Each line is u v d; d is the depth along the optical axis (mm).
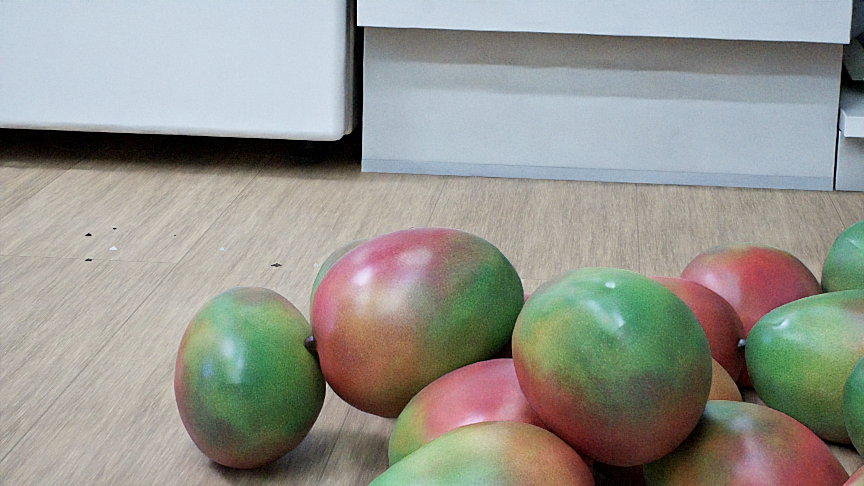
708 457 933
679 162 1918
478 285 1075
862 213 1813
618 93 1907
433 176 1931
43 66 1885
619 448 919
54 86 1889
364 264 1077
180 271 1552
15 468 1116
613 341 886
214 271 1554
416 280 1065
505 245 1661
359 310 1064
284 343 1085
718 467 928
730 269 1259
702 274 1265
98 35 1873
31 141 2058
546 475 904
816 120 1896
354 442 1171
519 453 909
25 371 1291
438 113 1928
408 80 1923
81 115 1893
